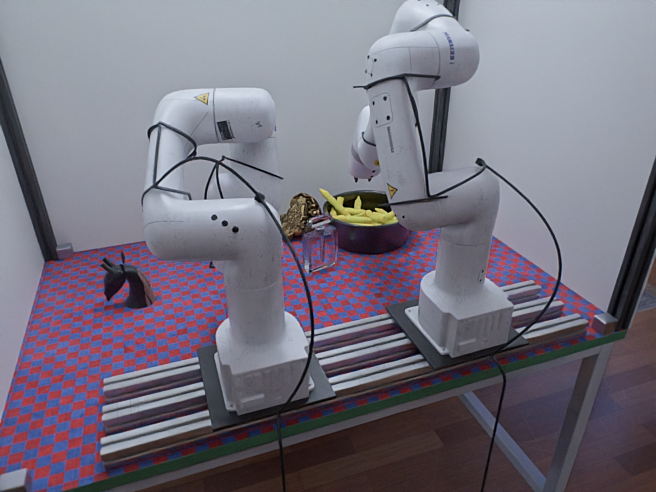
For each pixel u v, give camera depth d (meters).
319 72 1.193
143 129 1.115
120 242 1.212
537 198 1.069
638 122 0.819
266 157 0.820
